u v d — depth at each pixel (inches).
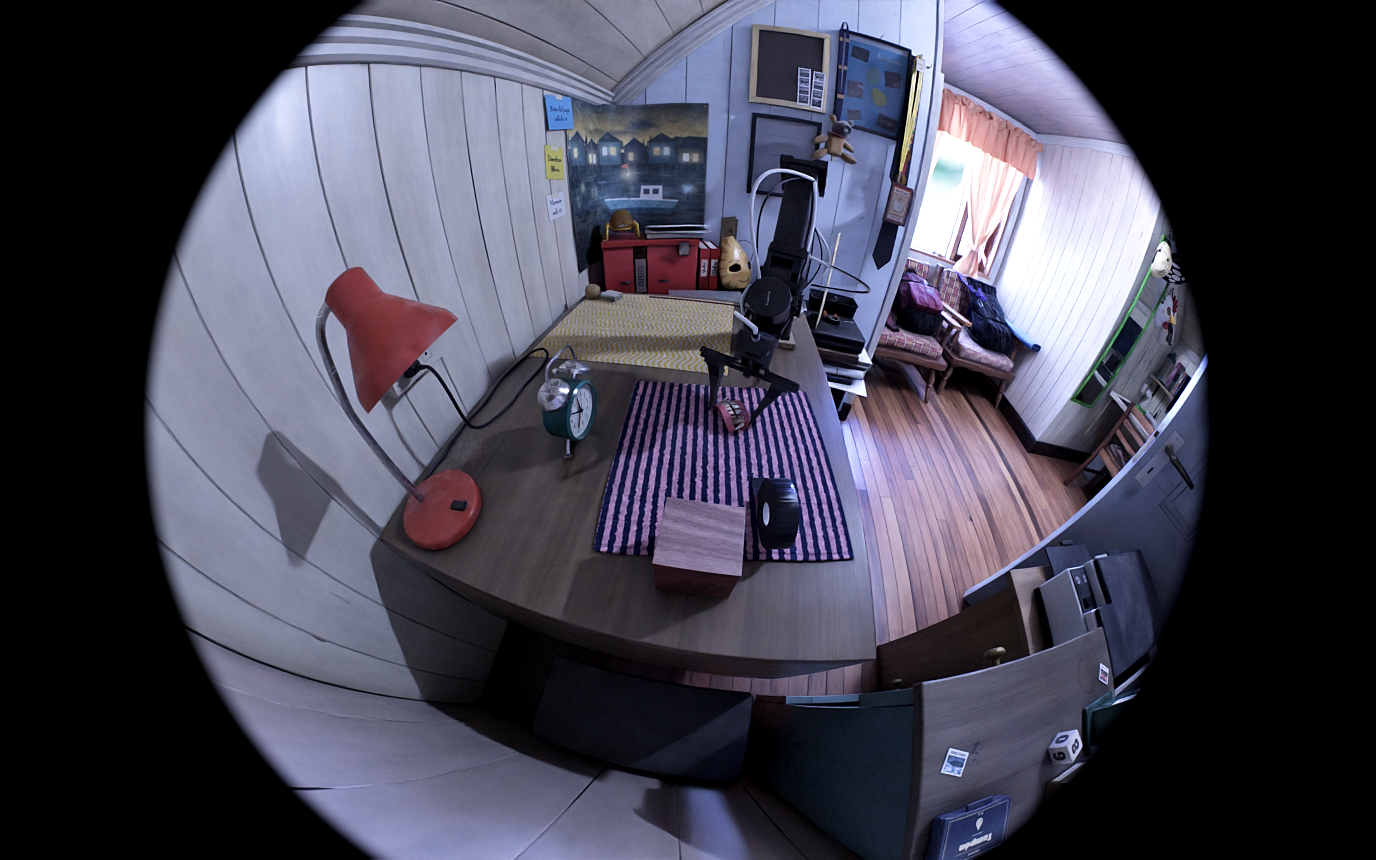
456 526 13.80
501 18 8.70
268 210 4.61
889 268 41.58
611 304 35.01
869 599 12.27
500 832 4.78
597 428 20.41
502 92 15.11
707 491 16.87
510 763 12.18
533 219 26.33
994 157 42.34
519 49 13.14
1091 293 32.02
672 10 16.89
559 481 17.28
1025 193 45.34
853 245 40.83
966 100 34.00
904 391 73.66
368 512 14.11
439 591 20.37
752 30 20.58
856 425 63.47
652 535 14.94
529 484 17.02
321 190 6.92
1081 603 8.78
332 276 9.63
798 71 23.94
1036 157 34.14
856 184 34.16
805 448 19.18
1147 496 9.05
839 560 13.91
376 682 11.87
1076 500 43.41
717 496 16.65
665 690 21.76
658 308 34.07
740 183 38.31
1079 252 32.67
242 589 4.80
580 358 26.43
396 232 12.86
